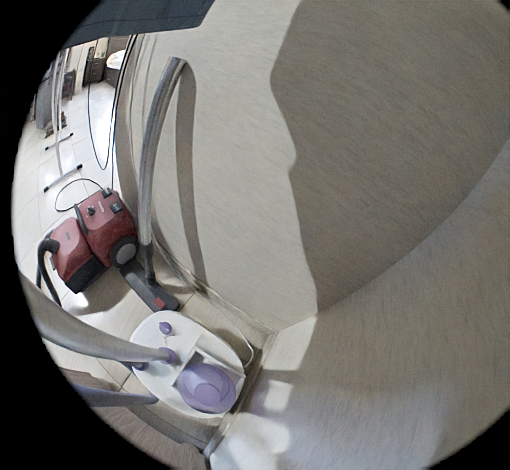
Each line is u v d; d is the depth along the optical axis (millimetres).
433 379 71
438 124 144
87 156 548
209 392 154
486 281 89
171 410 178
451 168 160
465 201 165
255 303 468
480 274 99
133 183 426
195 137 256
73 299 186
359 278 288
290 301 396
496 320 57
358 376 147
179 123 252
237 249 358
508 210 91
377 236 238
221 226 340
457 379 51
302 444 82
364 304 255
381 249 246
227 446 113
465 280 114
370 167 198
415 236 218
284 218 276
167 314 336
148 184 273
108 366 146
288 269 334
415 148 168
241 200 287
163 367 225
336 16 116
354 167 204
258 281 395
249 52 166
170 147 287
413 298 170
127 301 369
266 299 430
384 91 150
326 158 210
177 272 569
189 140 263
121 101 277
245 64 176
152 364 212
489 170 134
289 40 147
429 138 156
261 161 240
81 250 236
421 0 62
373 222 230
